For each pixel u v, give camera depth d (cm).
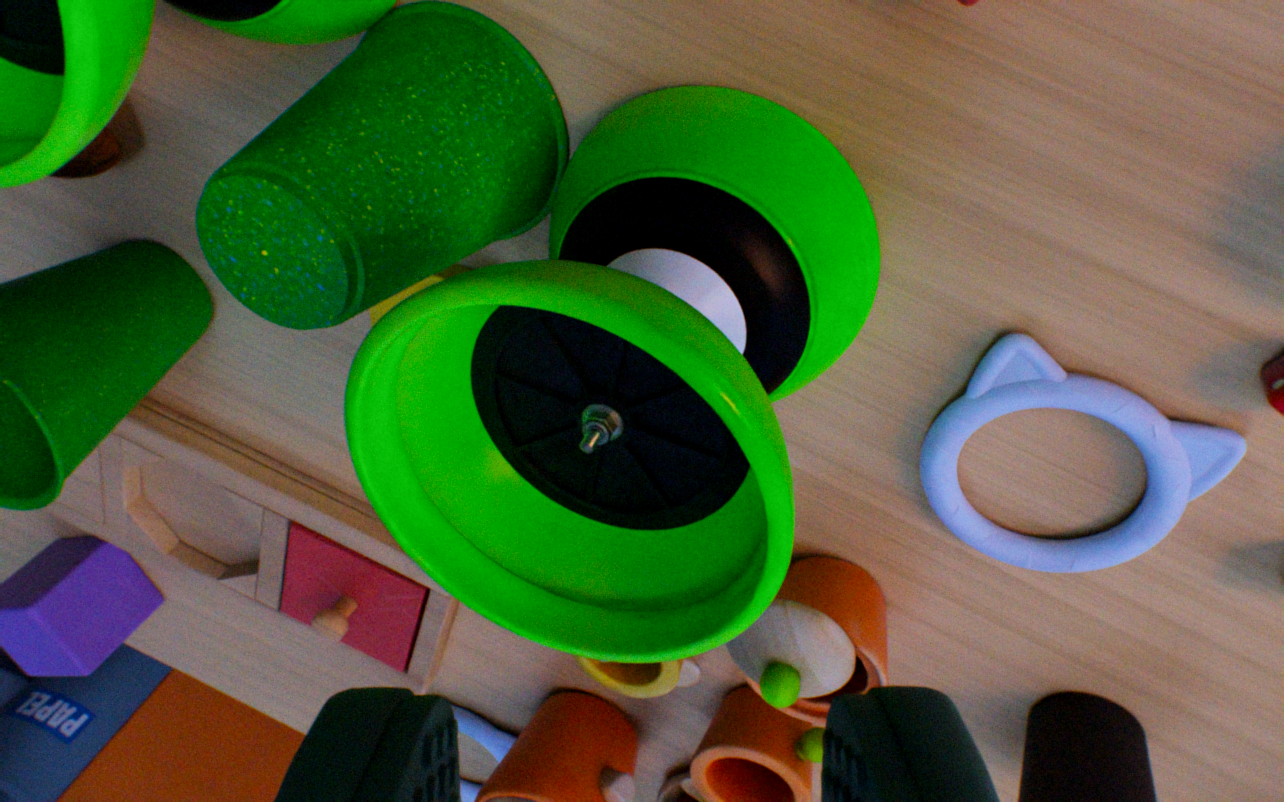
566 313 20.1
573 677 51.0
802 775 43.0
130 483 51.5
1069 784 36.3
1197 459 31.7
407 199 27.4
